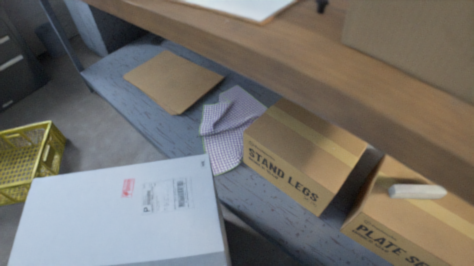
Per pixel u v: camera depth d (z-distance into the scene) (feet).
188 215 1.738
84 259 1.500
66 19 6.667
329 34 0.927
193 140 3.467
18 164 3.934
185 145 3.414
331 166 2.406
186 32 1.046
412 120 0.630
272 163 2.695
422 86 0.727
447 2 0.556
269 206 2.831
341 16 1.043
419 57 0.704
